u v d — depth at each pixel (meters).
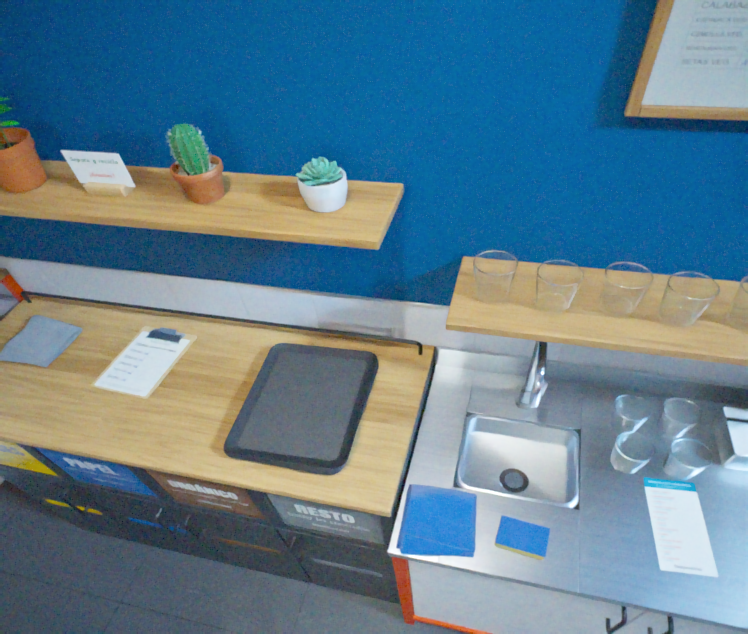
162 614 1.866
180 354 1.456
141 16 0.896
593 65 0.796
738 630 0.997
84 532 2.100
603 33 0.760
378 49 0.850
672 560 1.069
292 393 1.299
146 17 0.895
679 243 1.005
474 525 1.142
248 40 0.886
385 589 1.705
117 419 1.317
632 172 0.915
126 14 0.899
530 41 0.790
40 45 0.983
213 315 1.486
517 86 0.846
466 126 0.918
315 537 1.410
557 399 1.365
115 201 1.058
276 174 1.095
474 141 0.937
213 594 1.903
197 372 1.410
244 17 0.858
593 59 0.790
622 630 1.276
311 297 1.387
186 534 1.734
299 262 1.291
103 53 0.966
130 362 1.446
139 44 0.937
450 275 1.209
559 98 0.845
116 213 1.026
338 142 1.001
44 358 1.449
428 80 0.870
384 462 1.185
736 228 0.954
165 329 1.514
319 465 1.148
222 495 1.322
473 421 1.355
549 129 0.889
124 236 1.364
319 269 1.294
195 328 1.530
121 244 1.393
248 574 1.944
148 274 1.464
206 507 1.447
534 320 0.998
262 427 1.234
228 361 1.430
